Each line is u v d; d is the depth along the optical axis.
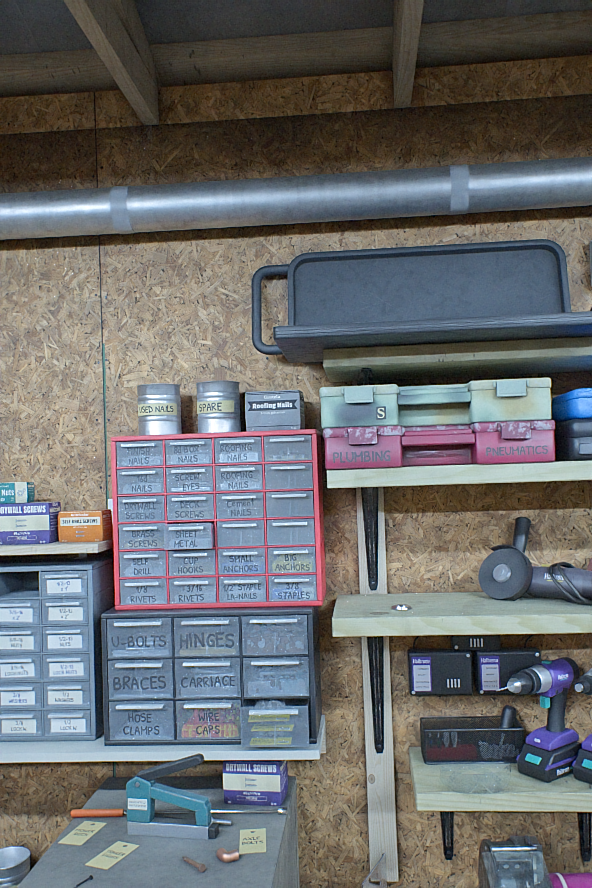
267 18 1.853
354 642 1.873
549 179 1.738
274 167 1.914
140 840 1.542
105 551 1.925
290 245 1.907
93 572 1.768
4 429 1.952
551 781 1.632
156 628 1.907
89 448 1.934
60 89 2.001
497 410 1.551
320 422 1.891
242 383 1.908
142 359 1.929
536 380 1.544
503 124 1.874
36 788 1.924
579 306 1.851
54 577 1.752
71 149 1.955
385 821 1.839
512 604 1.659
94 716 1.750
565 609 1.586
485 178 1.749
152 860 1.461
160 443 1.916
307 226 1.905
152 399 1.789
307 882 1.869
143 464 1.765
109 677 1.727
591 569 1.770
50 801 1.921
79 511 1.784
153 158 1.938
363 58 1.915
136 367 1.930
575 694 1.831
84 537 1.781
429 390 1.566
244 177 1.920
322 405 1.583
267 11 1.836
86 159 1.951
